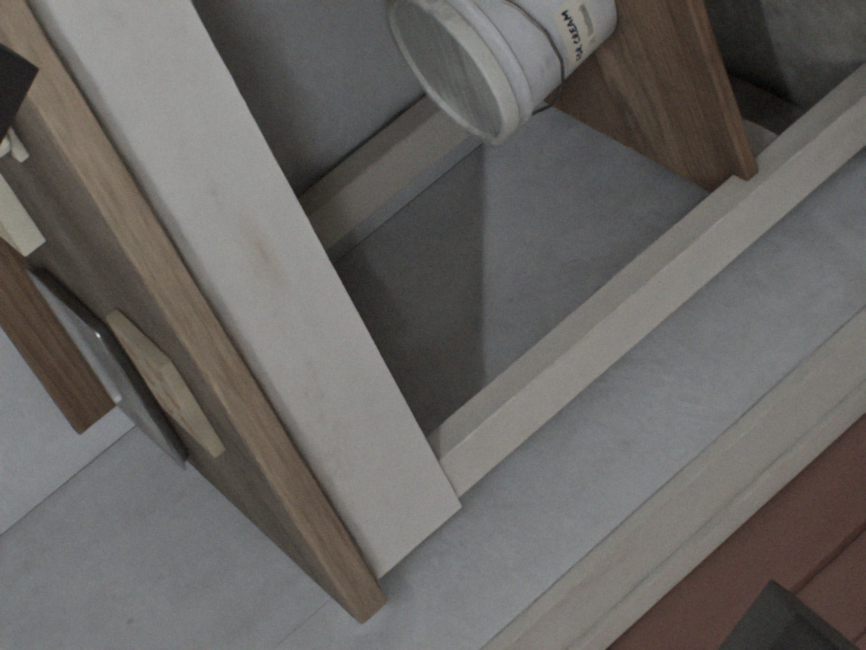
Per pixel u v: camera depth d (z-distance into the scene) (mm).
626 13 2306
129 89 1789
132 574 2471
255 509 2269
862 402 2363
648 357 2411
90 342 2436
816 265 2416
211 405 2023
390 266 2691
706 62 2227
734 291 2435
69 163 1761
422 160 2661
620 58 2398
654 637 2267
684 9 2186
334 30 2578
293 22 2537
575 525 2275
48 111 1720
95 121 1750
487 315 2560
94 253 1982
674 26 2231
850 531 2271
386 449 2152
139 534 2514
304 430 2074
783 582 2255
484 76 2226
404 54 2391
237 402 1971
